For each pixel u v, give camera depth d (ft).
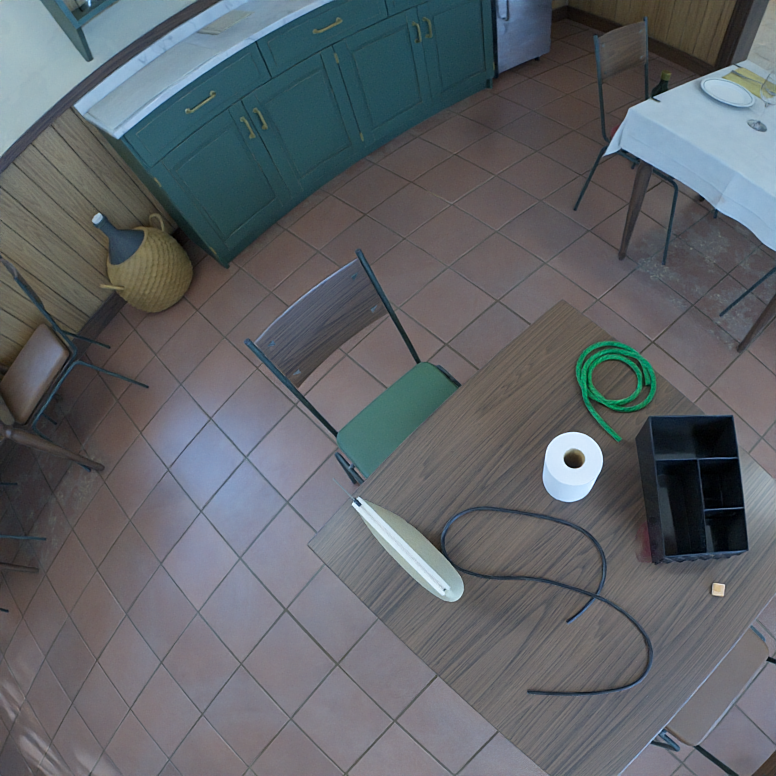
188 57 2.766
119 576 5.385
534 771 5.303
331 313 3.177
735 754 5.336
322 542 2.974
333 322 3.256
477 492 3.005
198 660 5.330
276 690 5.323
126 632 5.340
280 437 5.531
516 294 5.695
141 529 5.433
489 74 5.640
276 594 5.398
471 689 2.925
